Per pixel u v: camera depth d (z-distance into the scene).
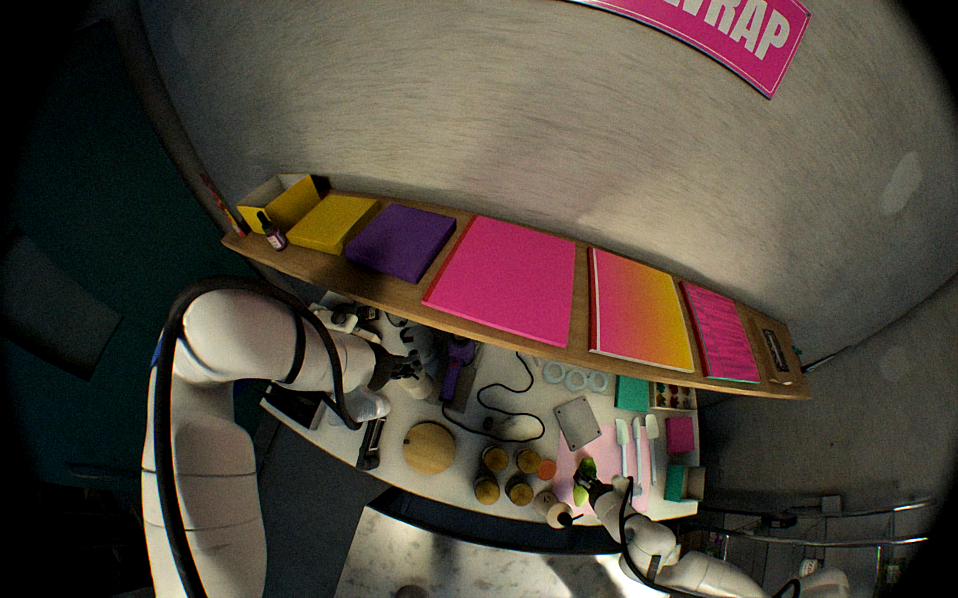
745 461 0.599
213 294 0.071
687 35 0.102
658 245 0.352
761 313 0.356
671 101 0.175
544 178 0.324
